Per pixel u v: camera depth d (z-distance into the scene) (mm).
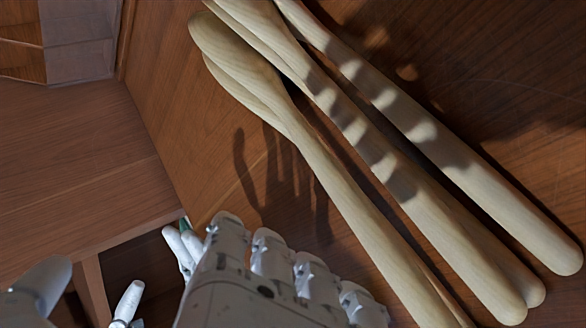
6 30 774
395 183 323
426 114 323
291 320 179
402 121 326
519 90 274
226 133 628
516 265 307
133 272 1751
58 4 765
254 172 601
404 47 332
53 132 892
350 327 210
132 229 895
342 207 347
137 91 890
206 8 550
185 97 702
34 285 190
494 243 315
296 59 366
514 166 294
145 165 920
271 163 555
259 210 630
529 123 276
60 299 1653
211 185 745
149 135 933
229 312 165
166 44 689
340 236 488
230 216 260
